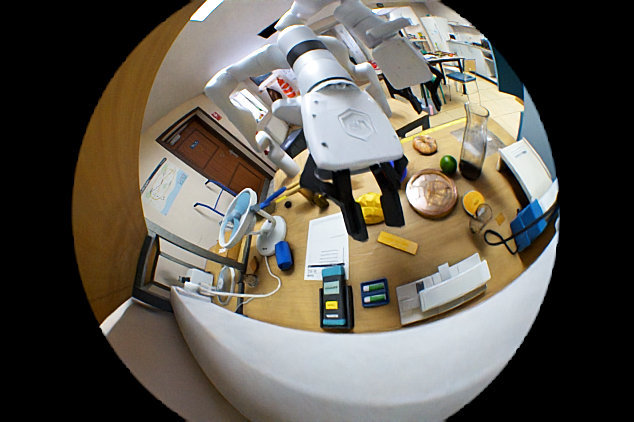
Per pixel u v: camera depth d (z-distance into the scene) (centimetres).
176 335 14.7
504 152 12.9
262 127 299.7
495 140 19.0
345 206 14.2
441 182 29.9
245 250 71.9
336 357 5.0
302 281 43.6
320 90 12.8
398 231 33.9
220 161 202.7
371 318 27.4
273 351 5.6
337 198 14.2
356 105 12.8
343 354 5.3
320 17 122.6
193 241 122.5
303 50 12.2
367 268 34.4
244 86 276.9
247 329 9.8
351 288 33.5
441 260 24.1
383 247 34.5
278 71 269.1
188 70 68.1
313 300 38.2
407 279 27.3
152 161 89.1
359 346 6.3
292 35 11.5
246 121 46.3
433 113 128.8
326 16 124.0
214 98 28.9
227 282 69.7
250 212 43.5
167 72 39.9
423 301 18.9
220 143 208.7
